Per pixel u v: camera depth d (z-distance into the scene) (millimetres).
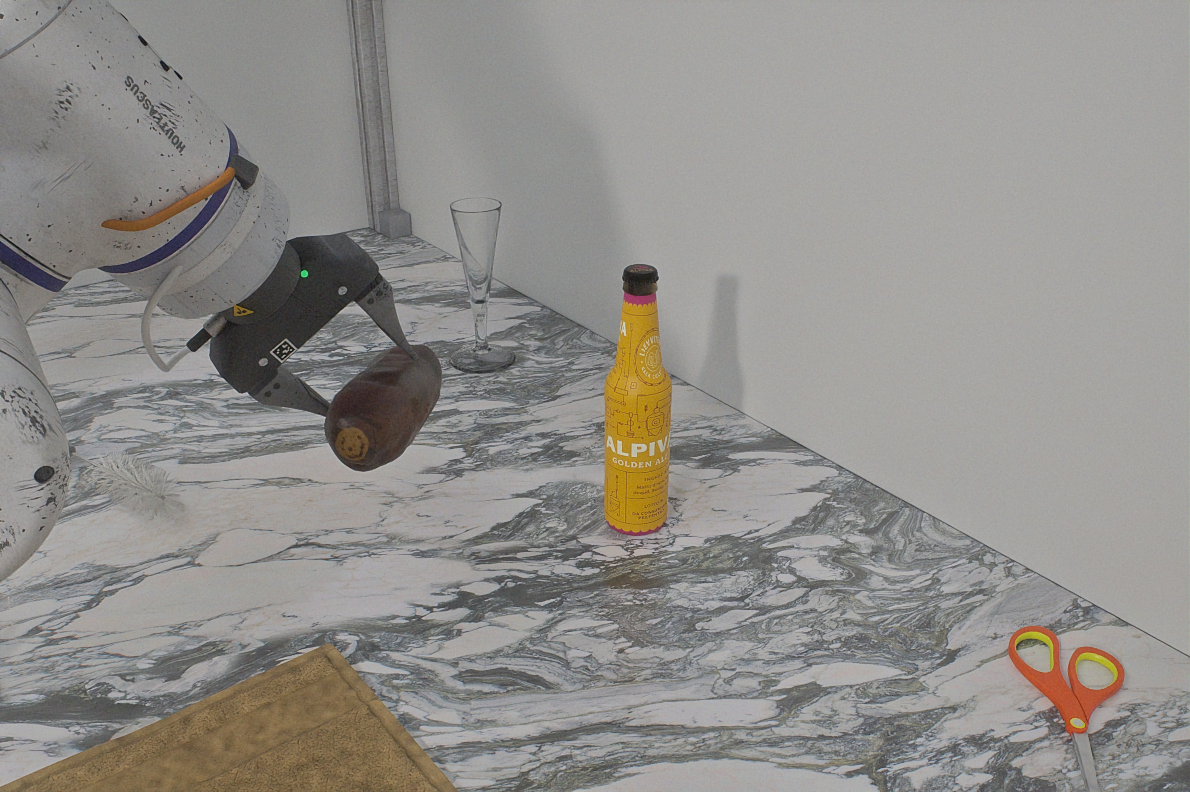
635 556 807
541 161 1205
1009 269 730
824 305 893
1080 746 614
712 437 982
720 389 1046
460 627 729
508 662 696
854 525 845
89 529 839
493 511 866
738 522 850
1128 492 700
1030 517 774
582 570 790
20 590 764
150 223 459
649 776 605
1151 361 660
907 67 753
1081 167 663
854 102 803
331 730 632
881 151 795
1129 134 631
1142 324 659
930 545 818
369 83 1467
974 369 780
